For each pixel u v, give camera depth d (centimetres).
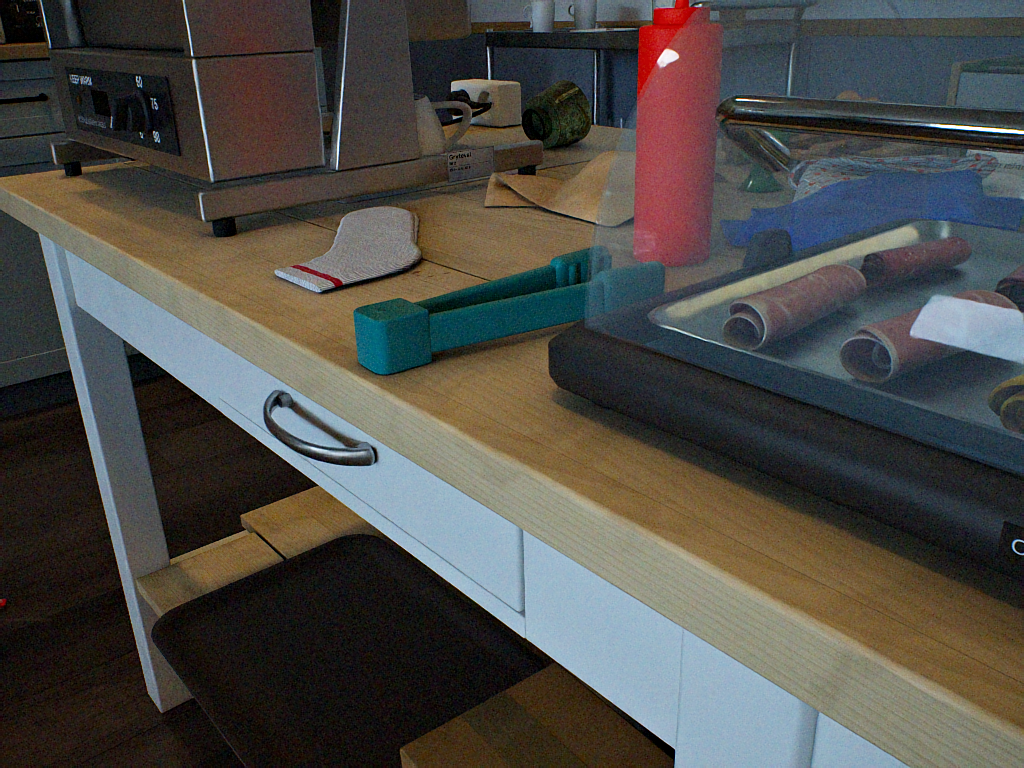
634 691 42.4
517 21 326.7
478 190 90.9
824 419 31.4
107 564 168.6
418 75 339.7
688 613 31.0
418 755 72.9
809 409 32.2
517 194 84.7
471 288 50.8
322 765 91.0
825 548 30.4
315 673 103.6
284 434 58.3
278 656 106.5
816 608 27.4
